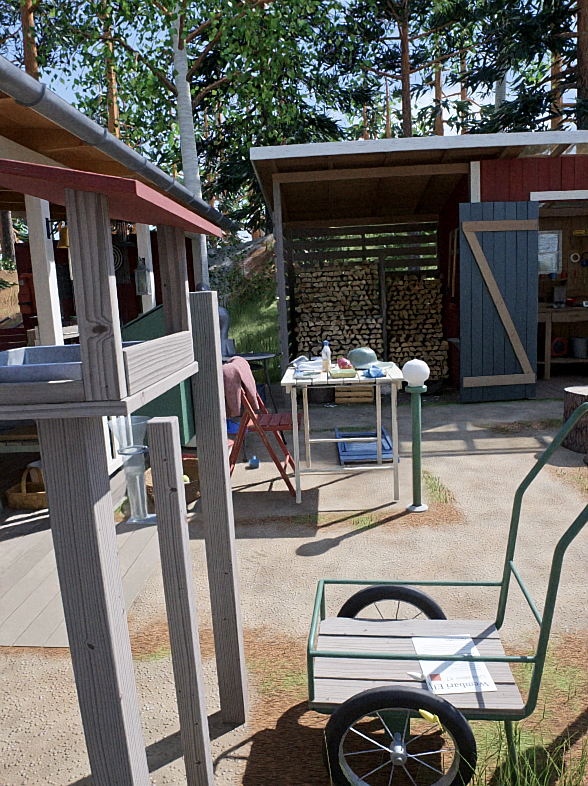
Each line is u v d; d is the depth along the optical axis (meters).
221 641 1.553
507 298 5.626
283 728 1.572
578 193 5.455
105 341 0.517
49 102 2.133
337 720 1.236
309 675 1.299
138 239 4.631
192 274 6.662
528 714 1.243
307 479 3.725
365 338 7.023
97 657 0.715
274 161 5.388
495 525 2.850
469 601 2.172
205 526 1.494
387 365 3.539
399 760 1.223
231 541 1.511
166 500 1.092
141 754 0.787
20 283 6.713
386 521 2.982
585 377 6.987
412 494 3.352
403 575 2.406
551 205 7.019
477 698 1.286
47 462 0.670
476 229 5.468
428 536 2.772
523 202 5.470
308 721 1.594
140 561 2.655
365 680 1.381
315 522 3.020
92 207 0.496
